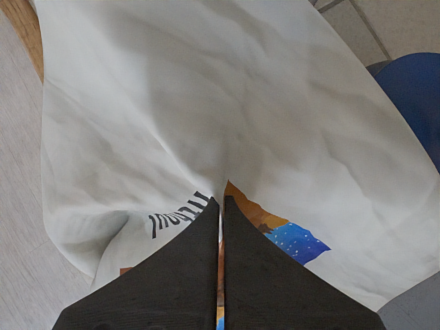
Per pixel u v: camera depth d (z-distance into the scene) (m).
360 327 0.060
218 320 0.161
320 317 0.062
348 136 0.122
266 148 0.127
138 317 0.062
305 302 0.067
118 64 0.097
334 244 0.174
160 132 0.104
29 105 1.123
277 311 0.064
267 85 0.119
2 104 1.126
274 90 0.120
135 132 0.141
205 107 0.106
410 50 0.201
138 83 0.098
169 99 0.101
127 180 0.139
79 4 0.094
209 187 0.112
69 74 0.149
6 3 0.207
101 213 0.164
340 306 0.065
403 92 0.130
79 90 0.152
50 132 0.170
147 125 0.104
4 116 1.127
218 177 0.112
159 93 0.100
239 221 0.103
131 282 0.072
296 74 0.117
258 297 0.068
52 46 0.143
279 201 0.137
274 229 0.161
